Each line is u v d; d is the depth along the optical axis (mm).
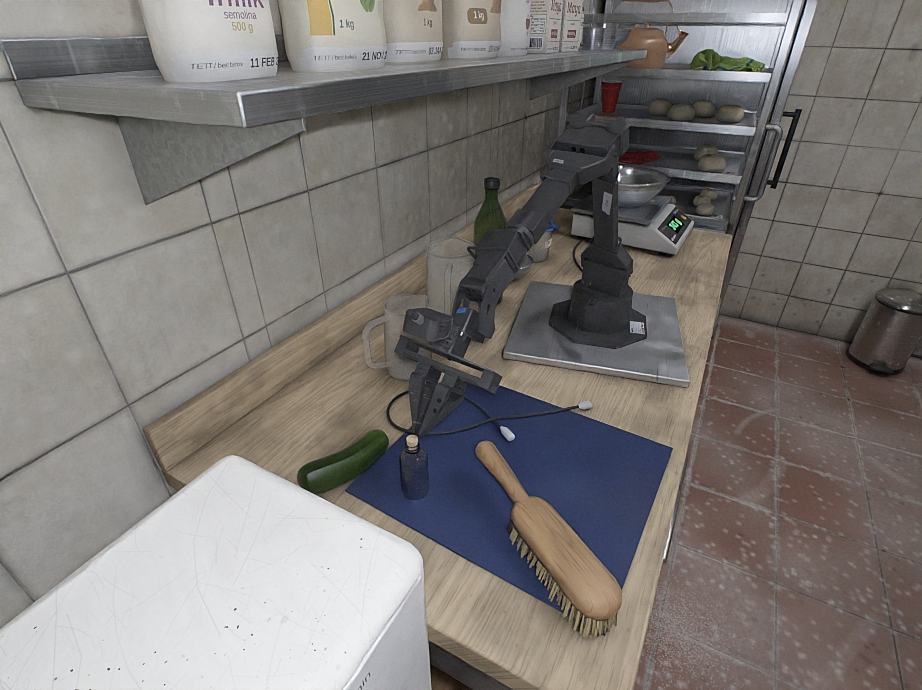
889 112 2170
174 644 220
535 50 1022
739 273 2796
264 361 844
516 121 1554
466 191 1383
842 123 2267
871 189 2329
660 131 2079
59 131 524
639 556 613
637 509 670
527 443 779
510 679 511
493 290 651
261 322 847
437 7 662
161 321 685
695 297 1215
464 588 578
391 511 668
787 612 1427
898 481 1846
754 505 1757
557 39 1061
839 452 1977
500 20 878
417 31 637
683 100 1986
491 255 673
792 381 2386
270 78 448
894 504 1755
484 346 1025
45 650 217
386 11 605
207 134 505
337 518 279
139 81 433
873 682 1266
